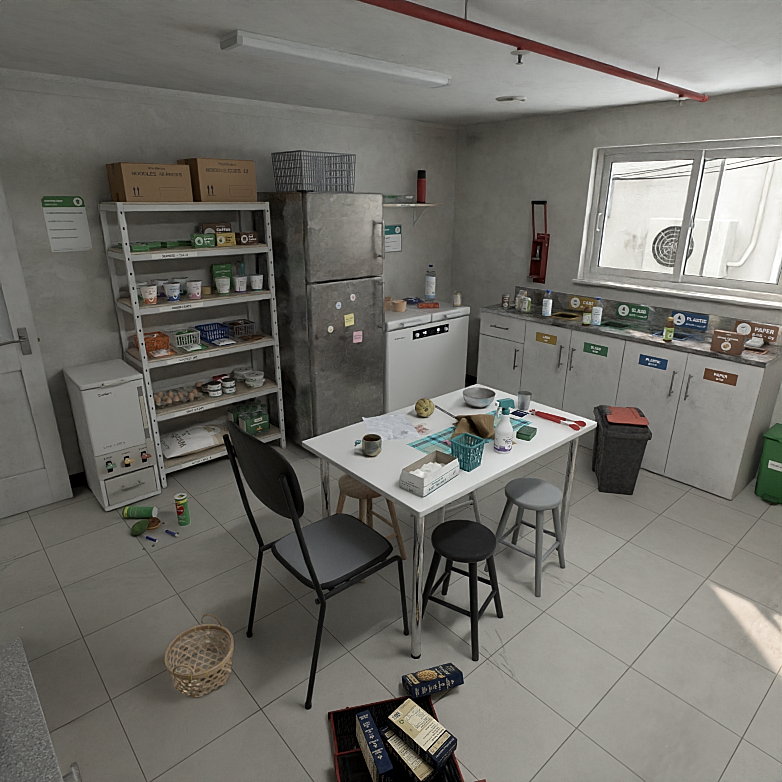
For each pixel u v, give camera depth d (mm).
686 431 3414
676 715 1943
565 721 1918
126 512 3074
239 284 3460
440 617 2388
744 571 2694
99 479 3056
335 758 1729
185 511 3010
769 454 3258
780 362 3219
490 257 4834
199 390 3679
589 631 2316
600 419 3385
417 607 2083
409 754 1694
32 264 2974
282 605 2452
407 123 4409
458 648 2225
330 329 3543
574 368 3914
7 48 2321
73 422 3325
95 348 3298
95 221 3121
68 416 3297
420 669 2125
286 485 1653
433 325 4223
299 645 2235
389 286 4747
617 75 2365
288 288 3569
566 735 1868
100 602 2464
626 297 3988
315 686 2049
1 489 3041
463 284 5142
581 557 2791
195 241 3228
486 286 4941
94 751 1805
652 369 3488
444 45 2234
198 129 3362
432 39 2149
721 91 3164
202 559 2758
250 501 3283
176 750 1810
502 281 4794
